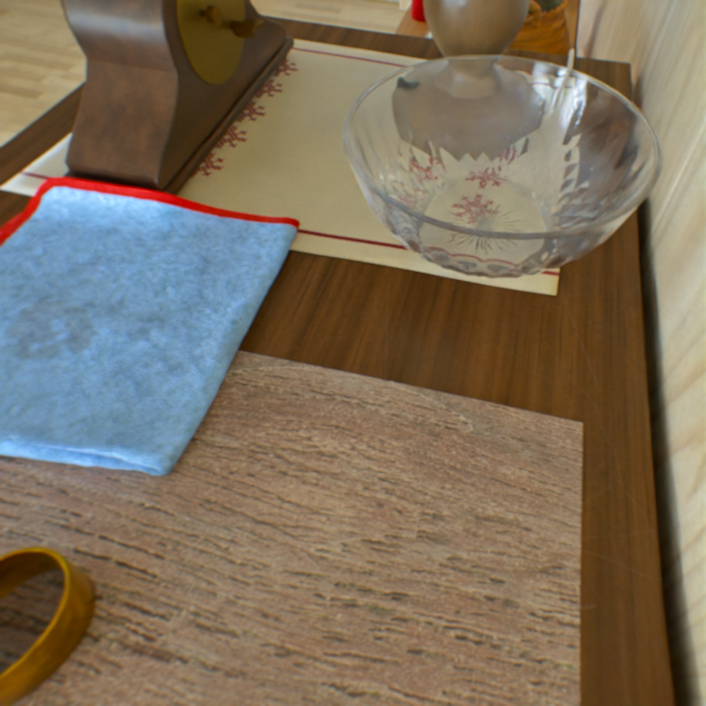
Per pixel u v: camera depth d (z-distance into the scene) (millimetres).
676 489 300
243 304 359
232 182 457
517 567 271
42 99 2855
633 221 440
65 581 264
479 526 283
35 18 3397
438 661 246
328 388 332
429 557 273
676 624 275
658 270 400
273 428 314
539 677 244
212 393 319
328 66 585
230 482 294
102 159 416
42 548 247
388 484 295
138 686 240
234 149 487
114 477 295
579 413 328
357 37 631
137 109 419
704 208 335
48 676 242
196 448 306
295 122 517
